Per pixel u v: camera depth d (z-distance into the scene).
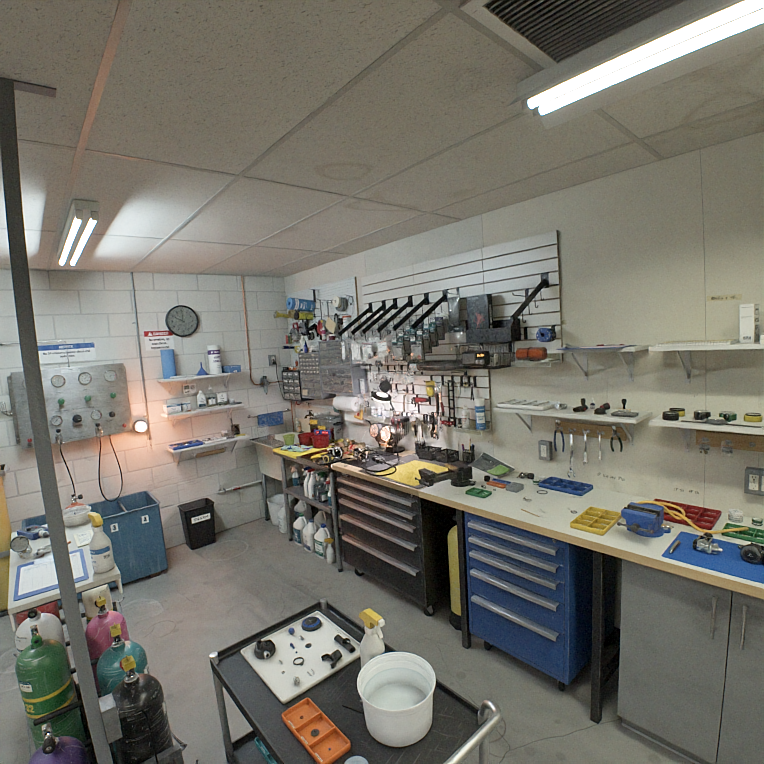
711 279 1.890
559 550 1.961
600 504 2.176
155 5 0.884
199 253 3.302
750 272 1.777
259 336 4.618
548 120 1.391
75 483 3.547
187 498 4.162
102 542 1.518
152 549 3.494
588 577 2.081
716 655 1.509
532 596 2.064
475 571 2.335
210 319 4.271
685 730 1.608
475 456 3.045
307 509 4.387
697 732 1.574
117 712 1.266
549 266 2.454
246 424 4.547
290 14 0.955
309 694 1.185
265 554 3.835
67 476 3.507
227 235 2.854
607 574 2.241
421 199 2.406
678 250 1.975
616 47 1.074
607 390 2.306
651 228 2.050
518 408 2.485
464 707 1.103
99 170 1.680
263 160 1.745
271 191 2.109
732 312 1.844
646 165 2.029
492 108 1.451
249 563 3.685
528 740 1.849
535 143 1.750
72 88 1.137
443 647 2.508
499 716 0.973
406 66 1.189
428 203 2.488
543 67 1.209
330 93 1.299
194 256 3.390
